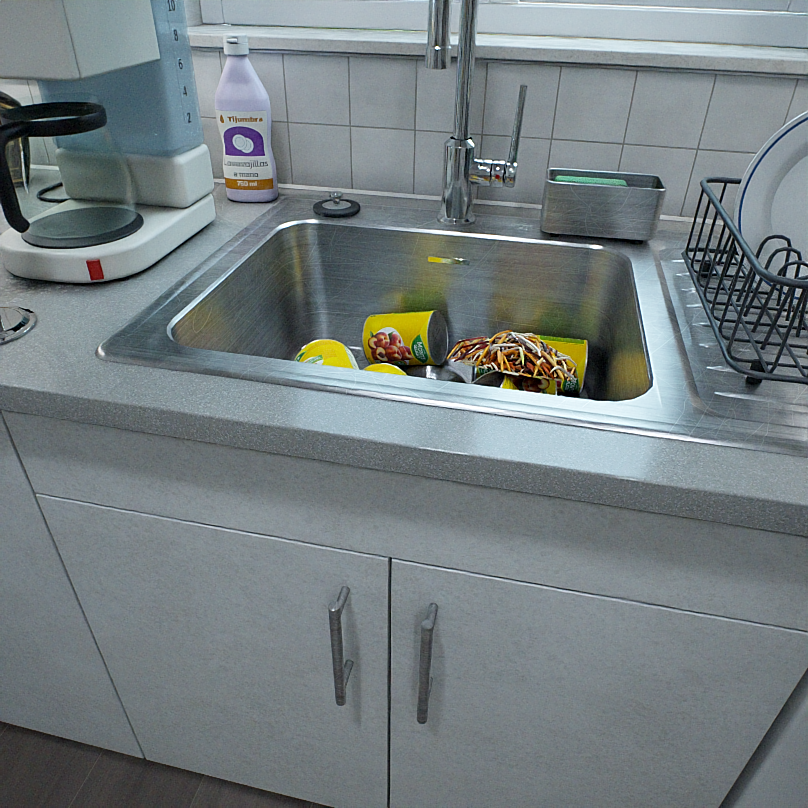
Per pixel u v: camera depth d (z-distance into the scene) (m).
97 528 0.708
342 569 0.655
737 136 0.869
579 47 0.858
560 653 0.654
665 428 0.511
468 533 0.589
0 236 0.743
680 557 0.550
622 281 0.821
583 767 0.761
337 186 1.030
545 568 0.592
